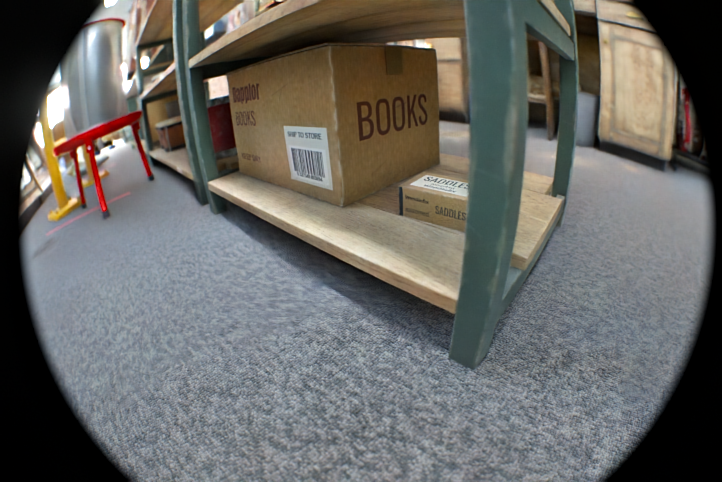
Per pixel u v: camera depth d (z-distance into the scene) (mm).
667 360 253
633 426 197
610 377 276
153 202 992
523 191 570
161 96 1533
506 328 397
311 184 589
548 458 211
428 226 469
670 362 247
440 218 462
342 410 310
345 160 521
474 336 321
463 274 301
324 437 277
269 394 329
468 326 322
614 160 1145
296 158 590
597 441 205
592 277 461
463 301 314
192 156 823
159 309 465
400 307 462
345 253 430
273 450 259
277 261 595
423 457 248
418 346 390
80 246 711
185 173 943
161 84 1024
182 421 275
